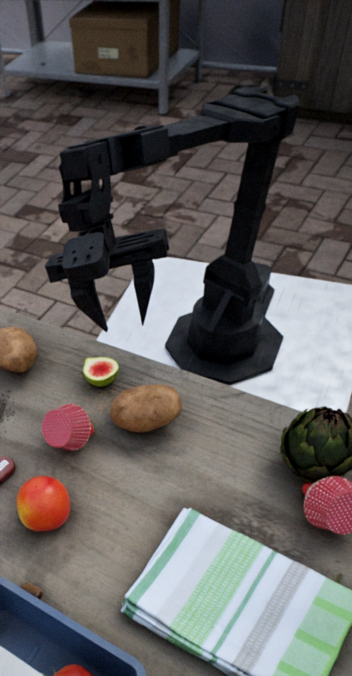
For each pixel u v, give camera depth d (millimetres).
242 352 1082
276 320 1154
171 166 2825
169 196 2674
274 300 1189
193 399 902
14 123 3429
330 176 2545
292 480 787
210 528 748
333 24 2477
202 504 791
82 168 668
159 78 3022
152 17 2903
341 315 1130
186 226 2515
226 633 672
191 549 739
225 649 658
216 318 1046
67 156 679
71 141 3165
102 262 639
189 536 743
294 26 2569
